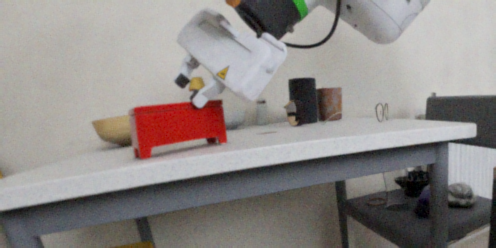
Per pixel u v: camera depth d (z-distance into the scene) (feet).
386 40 1.275
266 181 1.240
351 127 1.753
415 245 2.107
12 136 1.464
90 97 1.893
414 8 1.204
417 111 4.156
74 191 0.662
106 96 1.990
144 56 2.142
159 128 0.968
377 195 3.189
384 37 1.249
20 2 1.292
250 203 3.054
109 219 0.855
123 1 1.885
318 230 3.597
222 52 1.064
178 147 1.265
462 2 4.292
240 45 1.073
